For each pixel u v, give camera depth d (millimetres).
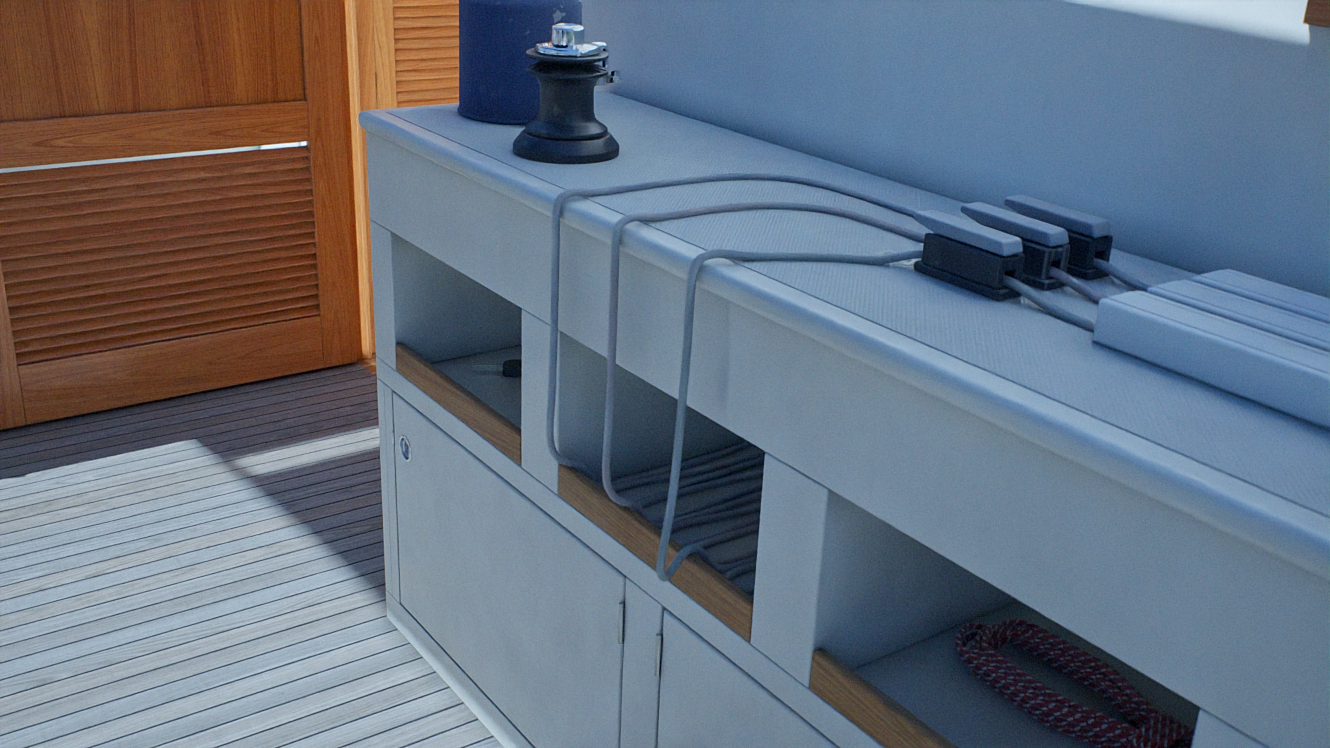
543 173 1743
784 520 1392
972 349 1192
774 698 1471
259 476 2952
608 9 2298
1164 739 1294
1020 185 1633
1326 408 1050
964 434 1155
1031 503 1107
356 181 3441
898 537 1418
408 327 2180
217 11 3073
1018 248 1319
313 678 2265
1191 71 1419
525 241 1742
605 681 1788
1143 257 1509
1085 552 1070
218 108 3137
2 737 2094
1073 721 1342
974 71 1659
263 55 3166
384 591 2529
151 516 2765
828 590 1379
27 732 2107
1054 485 1083
